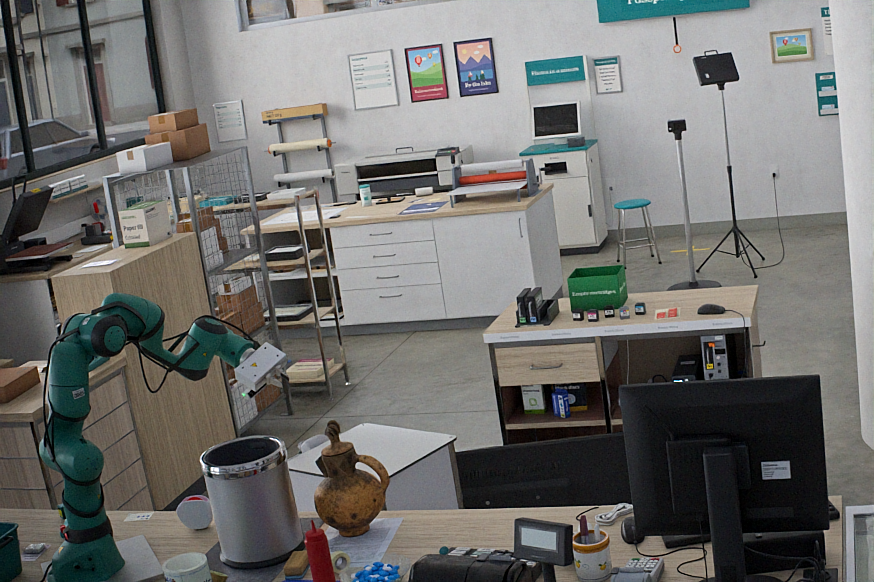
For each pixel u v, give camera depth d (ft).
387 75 37.034
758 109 35.408
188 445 20.117
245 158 23.012
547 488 15.671
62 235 30.637
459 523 10.697
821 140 35.312
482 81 36.577
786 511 8.523
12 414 16.009
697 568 9.367
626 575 8.899
